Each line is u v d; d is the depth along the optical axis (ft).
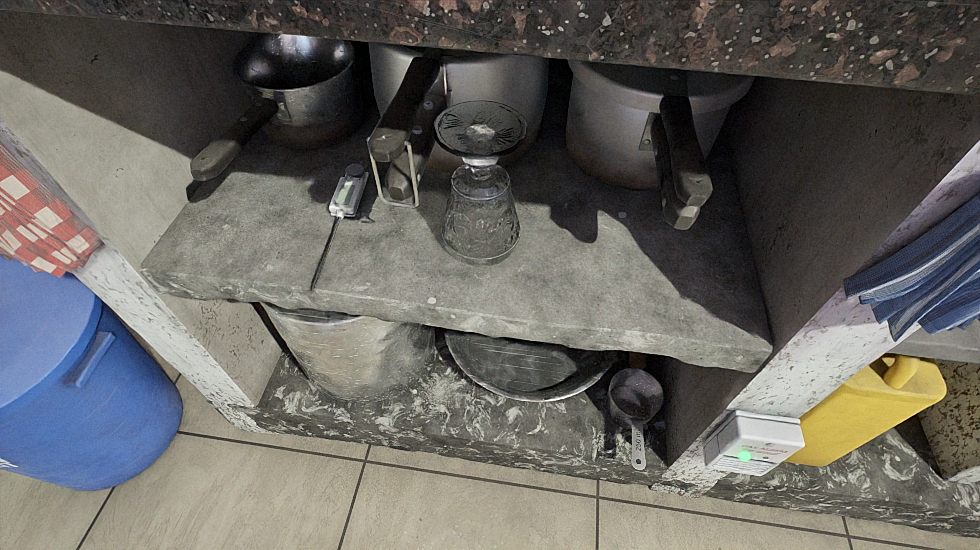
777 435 1.769
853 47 0.745
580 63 1.683
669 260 1.746
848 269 1.237
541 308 1.614
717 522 2.650
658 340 1.571
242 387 2.435
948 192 0.992
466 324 1.649
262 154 2.070
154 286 1.757
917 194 1.035
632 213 1.887
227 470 2.779
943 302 1.125
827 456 2.325
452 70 1.626
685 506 2.697
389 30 0.828
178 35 1.754
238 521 2.621
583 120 1.843
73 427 2.215
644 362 2.695
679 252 1.770
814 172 1.453
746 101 2.012
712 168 2.055
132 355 2.488
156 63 1.669
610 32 0.779
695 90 1.568
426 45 0.841
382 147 1.234
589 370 2.681
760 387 1.708
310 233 1.801
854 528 2.641
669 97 1.532
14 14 1.226
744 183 1.929
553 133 2.185
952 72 0.753
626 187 1.919
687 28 0.758
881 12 0.704
